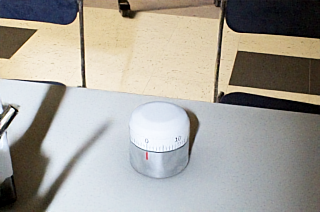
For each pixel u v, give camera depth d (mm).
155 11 2844
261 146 641
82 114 697
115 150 635
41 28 2678
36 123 680
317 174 599
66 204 561
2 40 2572
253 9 1249
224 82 2250
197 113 698
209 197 569
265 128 670
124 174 600
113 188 581
